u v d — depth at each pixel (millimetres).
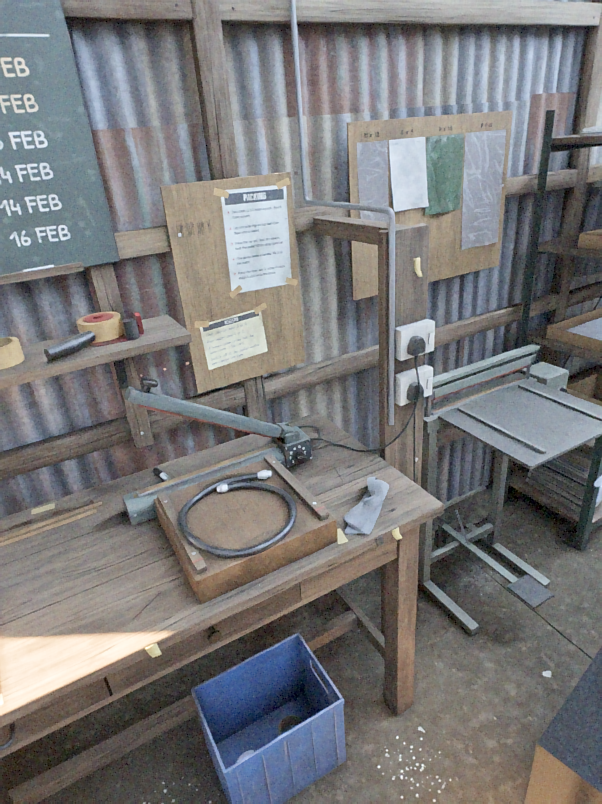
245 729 1692
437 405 1817
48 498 1617
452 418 1703
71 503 1463
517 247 2235
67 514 1416
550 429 1595
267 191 1528
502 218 2027
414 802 1474
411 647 1582
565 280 2375
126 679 1081
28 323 1405
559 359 2665
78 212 1281
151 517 1360
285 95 1540
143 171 1413
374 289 1848
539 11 1780
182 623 1059
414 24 1598
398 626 1506
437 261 1944
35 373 1173
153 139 1393
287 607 1246
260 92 1498
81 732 1730
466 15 1651
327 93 1594
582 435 1551
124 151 1373
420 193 1788
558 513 2337
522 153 2042
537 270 2356
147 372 1620
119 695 1093
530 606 1845
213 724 1614
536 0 1764
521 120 1988
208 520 1238
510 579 1966
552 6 1798
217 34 1328
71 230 1288
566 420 1635
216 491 1341
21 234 1239
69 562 1247
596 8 1896
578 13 1865
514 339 2426
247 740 1660
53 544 1311
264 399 1801
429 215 1849
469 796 1476
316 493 1415
